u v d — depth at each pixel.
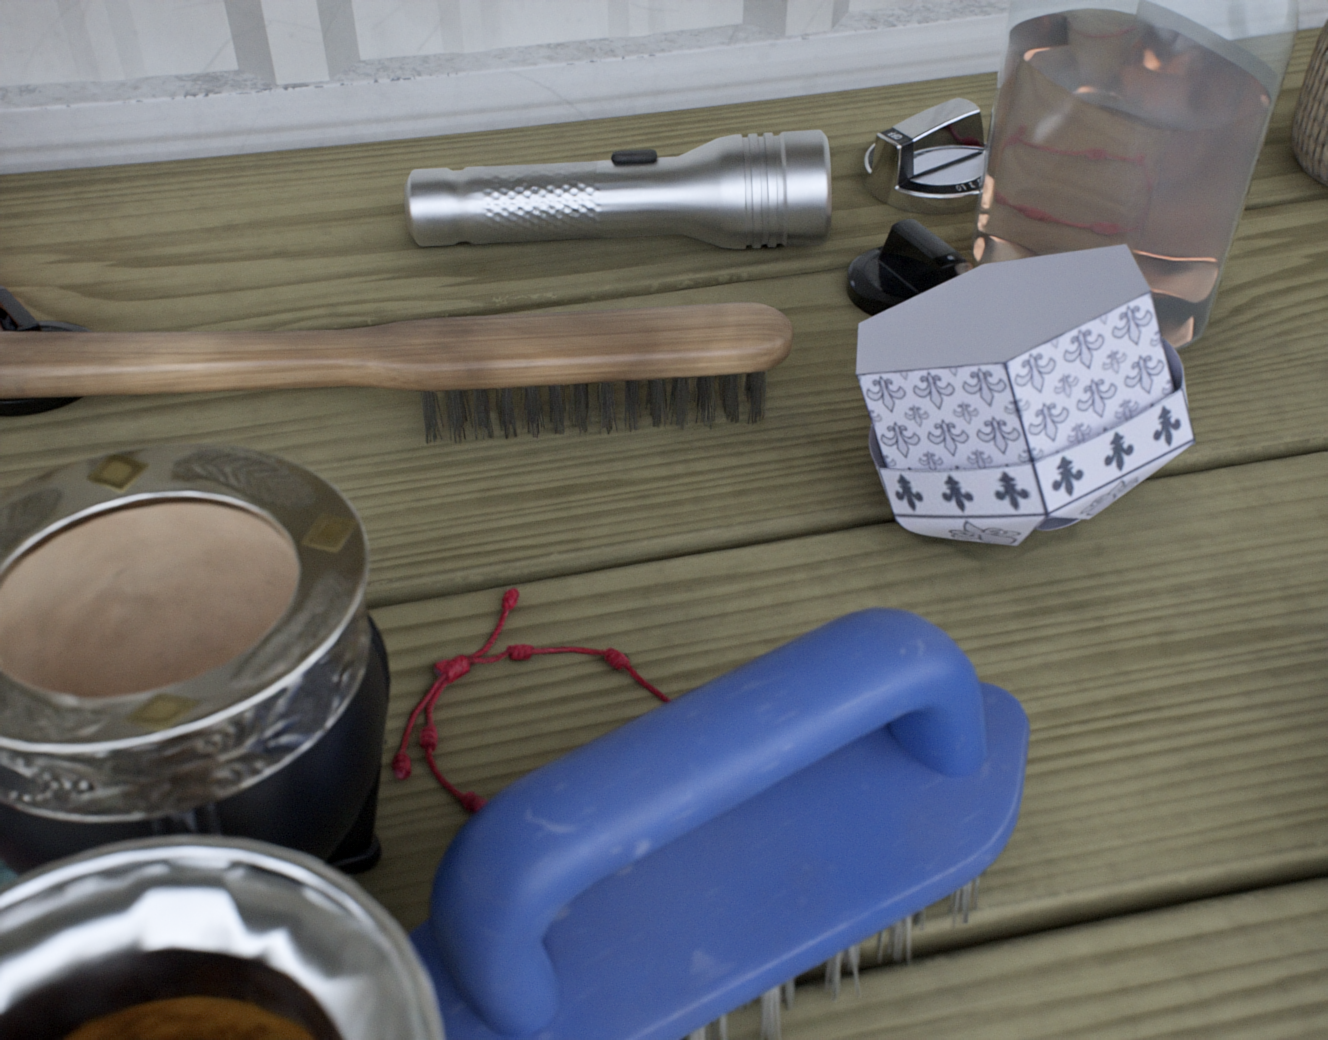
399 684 0.426
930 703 0.327
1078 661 0.434
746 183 0.578
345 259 0.601
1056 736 0.413
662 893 0.331
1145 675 0.430
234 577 0.355
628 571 0.462
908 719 0.348
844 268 0.598
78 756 0.276
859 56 0.716
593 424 0.519
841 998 0.352
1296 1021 0.351
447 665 0.424
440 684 0.423
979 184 0.630
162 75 0.667
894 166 0.624
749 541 0.481
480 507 0.485
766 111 0.701
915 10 0.725
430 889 0.374
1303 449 0.516
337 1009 0.229
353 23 0.671
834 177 0.654
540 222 0.590
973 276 0.485
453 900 0.289
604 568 0.473
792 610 0.449
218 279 0.588
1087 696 0.424
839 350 0.554
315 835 0.315
